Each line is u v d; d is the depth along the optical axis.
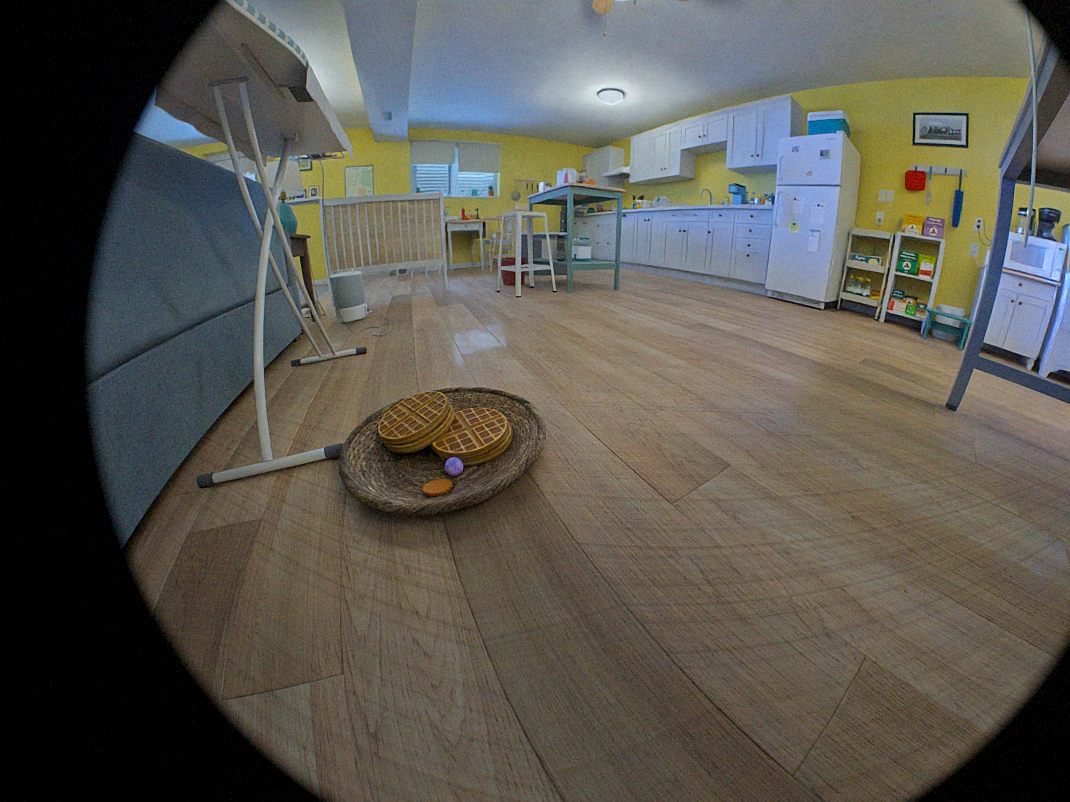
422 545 0.389
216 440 0.464
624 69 2.560
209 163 0.427
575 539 0.441
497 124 4.020
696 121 3.332
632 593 0.358
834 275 2.387
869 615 0.284
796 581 0.357
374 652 0.226
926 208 1.912
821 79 2.141
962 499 0.439
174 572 0.171
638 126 4.260
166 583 0.150
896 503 0.469
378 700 0.178
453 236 4.643
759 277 2.949
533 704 0.216
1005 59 0.836
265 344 0.815
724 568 0.392
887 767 0.110
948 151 1.605
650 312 1.942
